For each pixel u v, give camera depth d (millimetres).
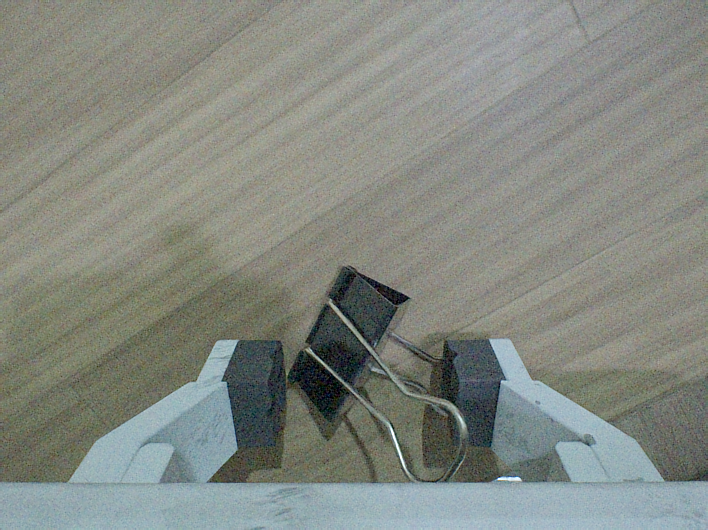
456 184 104
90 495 58
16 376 121
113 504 56
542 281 109
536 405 83
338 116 101
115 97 101
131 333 116
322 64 98
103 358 118
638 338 112
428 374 117
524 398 85
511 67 97
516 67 97
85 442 125
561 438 79
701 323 111
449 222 106
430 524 53
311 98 100
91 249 111
